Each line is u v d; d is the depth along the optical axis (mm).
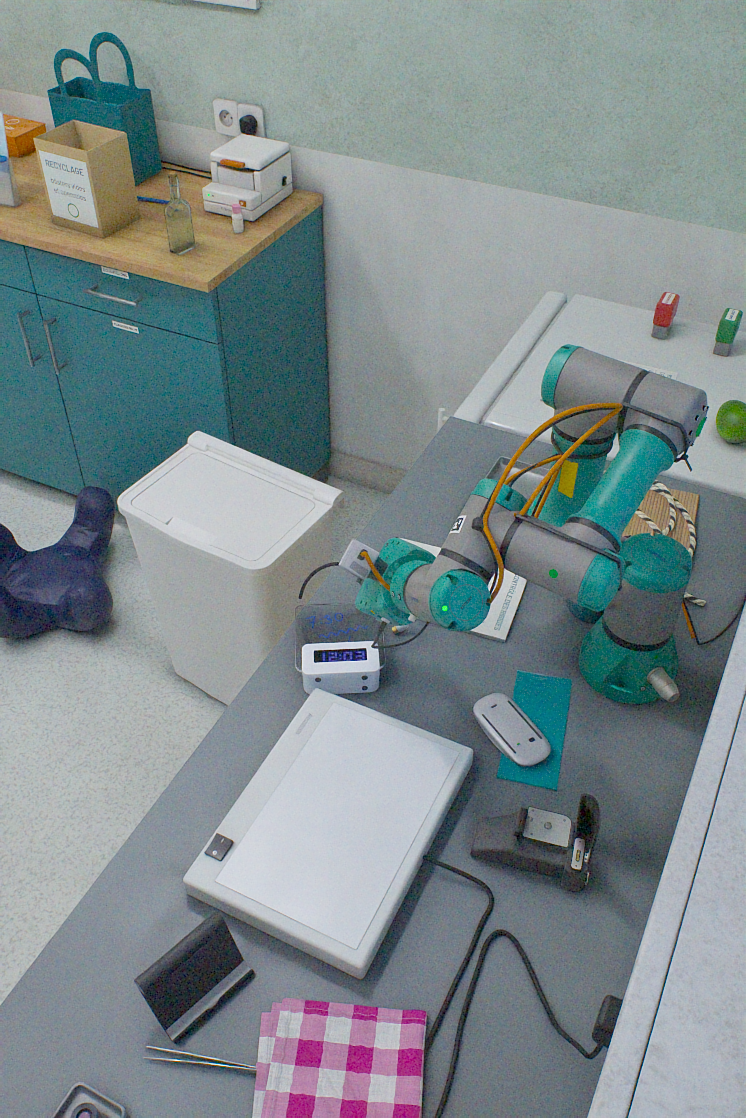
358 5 2156
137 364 2418
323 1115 923
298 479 2140
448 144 2259
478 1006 1002
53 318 2446
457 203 2338
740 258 2122
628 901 1086
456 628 1009
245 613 2085
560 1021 991
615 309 2150
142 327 2331
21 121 2681
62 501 2989
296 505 2103
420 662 1339
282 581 2059
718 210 2081
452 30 2099
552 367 1106
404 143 2305
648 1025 743
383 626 1163
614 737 1248
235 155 2321
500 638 1364
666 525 1542
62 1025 987
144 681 2474
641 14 1920
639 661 1254
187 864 1117
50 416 2705
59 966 1030
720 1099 705
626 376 1073
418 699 1292
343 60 2248
